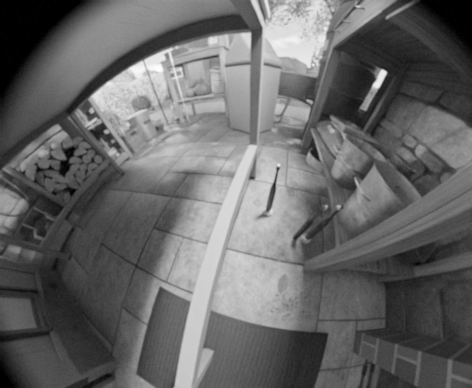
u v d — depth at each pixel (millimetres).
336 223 333
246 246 499
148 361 253
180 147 889
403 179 193
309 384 247
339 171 374
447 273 147
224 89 892
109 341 254
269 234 525
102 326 275
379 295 393
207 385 244
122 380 182
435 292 172
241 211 574
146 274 420
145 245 482
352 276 443
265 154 810
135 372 219
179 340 318
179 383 128
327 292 417
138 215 555
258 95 283
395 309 313
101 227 510
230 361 299
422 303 205
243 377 269
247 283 434
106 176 708
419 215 81
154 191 637
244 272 452
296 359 300
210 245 270
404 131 311
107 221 532
